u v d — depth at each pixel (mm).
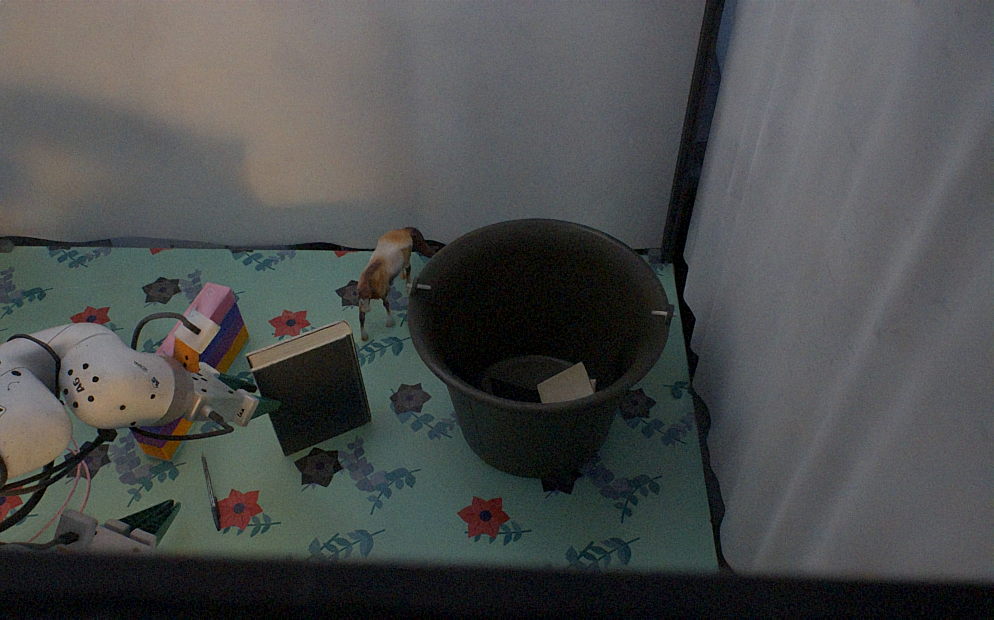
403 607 105
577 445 1035
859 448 651
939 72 514
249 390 1046
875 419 622
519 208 1346
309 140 1265
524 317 1193
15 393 723
